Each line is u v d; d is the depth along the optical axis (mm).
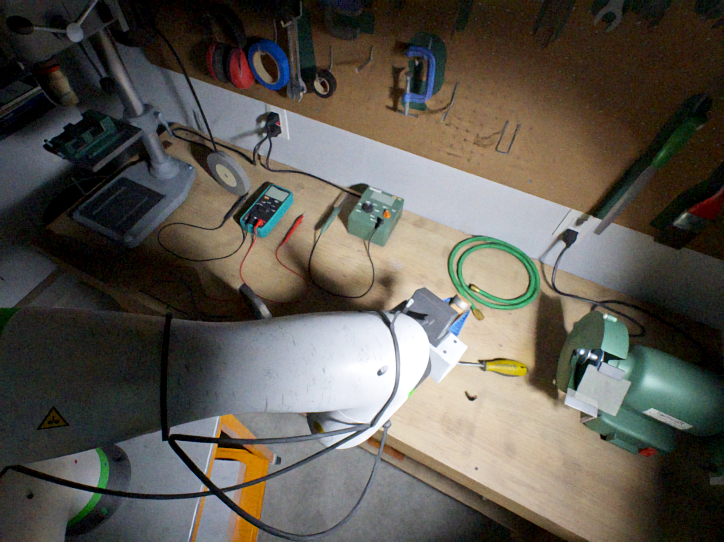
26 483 532
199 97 1259
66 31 729
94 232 1089
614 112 716
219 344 341
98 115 934
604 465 801
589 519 746
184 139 1326
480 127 861
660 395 689
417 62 733
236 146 1326
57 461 572
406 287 1029
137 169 1207
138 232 1068
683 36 593
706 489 782
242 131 1289
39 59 742
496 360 922
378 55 842
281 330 368
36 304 1854
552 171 862
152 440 781
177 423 331
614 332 706
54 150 874
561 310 1005
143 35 917
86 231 1099
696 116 621
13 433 265
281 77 929
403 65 834
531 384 892
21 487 527
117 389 292
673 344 961
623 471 796
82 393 280
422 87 852
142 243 1082
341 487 1535
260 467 1373
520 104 783
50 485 551
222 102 1226
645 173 724
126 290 996
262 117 1194
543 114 777
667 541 731
